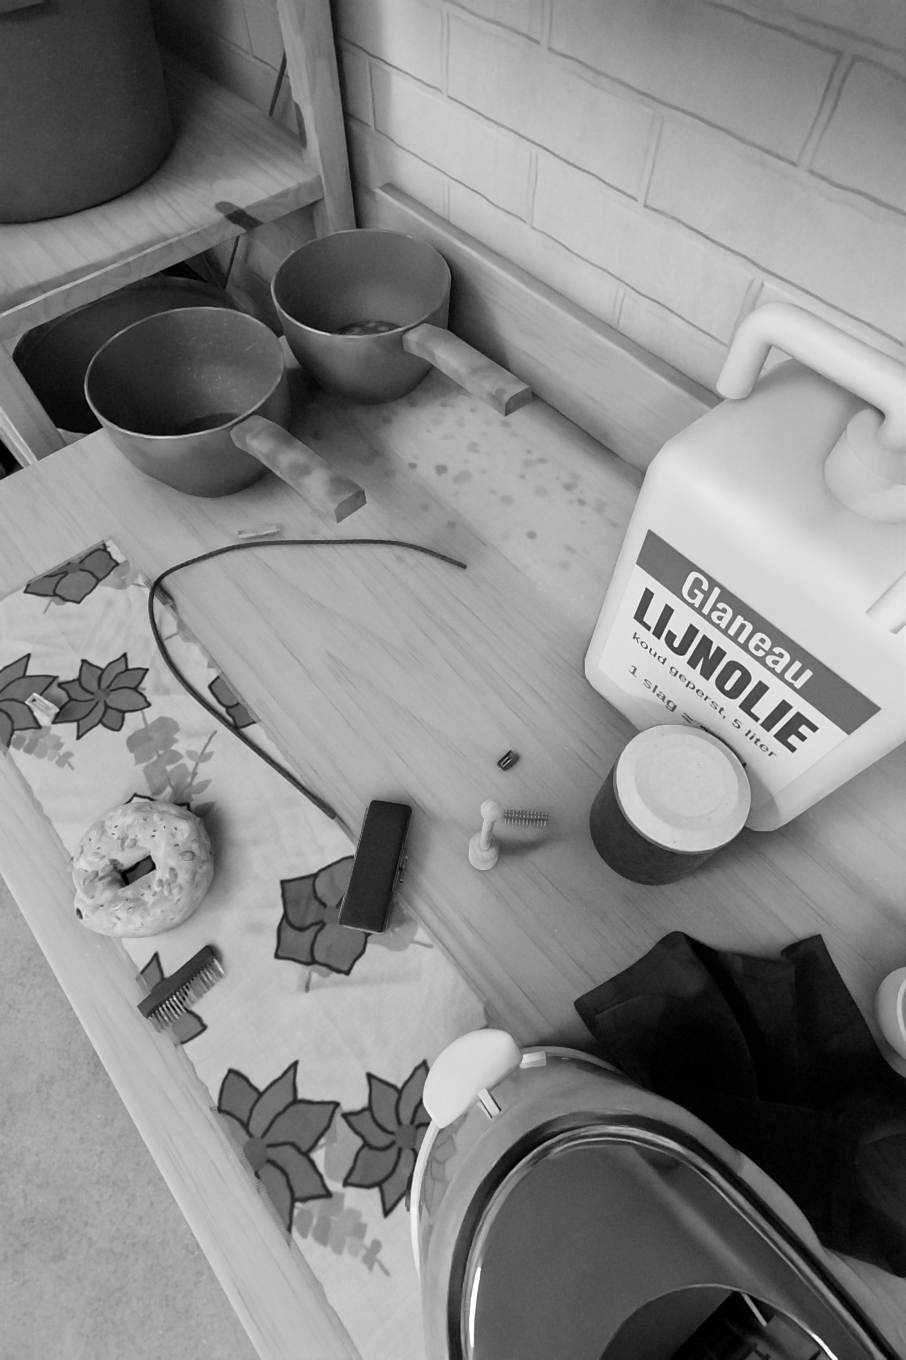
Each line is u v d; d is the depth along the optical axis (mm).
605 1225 209
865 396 298
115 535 620
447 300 634
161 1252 1085
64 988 443
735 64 412
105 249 648
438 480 648
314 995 438
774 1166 369
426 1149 360
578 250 580
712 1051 406
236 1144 401
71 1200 1118
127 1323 1045
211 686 545
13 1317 1050
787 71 394
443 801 499
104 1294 1062
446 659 556
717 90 428
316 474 508
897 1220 381
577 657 555
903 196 387
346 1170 394
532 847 483
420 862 479
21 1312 1053
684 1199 212
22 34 550
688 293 525
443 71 580
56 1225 1103
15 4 525
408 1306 366
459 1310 217
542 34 494
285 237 948
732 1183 232
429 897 467
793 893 466
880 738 332
